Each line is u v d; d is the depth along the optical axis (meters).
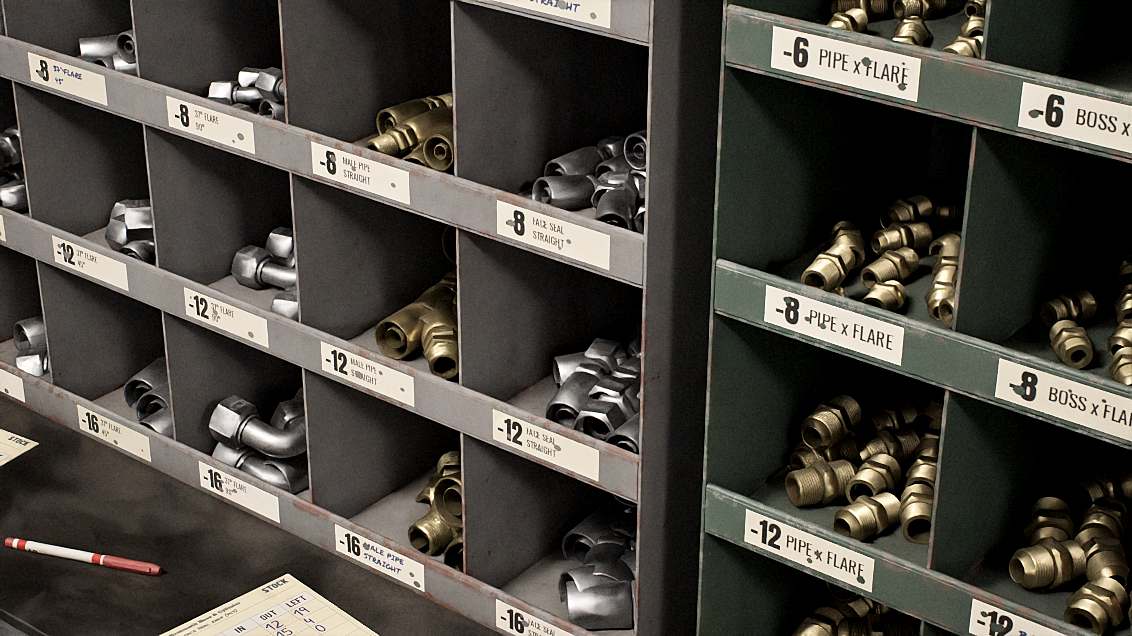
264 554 1.616
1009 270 1.192
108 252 1.667
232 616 1.533
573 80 1.450
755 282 1.227
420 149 1.456
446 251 1.635
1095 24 1.191
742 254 1.268
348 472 1.643
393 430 1.677
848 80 1.129
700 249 1.331
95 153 1.767
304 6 1.442
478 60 1.351
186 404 1.708
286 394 1.812
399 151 1.495
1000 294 1.191
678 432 1.379
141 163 1.815
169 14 1.564
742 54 1.171
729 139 1.213
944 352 1.155
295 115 1.467
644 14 1.207
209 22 1.602
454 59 1.330
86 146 1.756
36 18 1.671
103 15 1.729
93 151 1.764
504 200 1.342
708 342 1.378
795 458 1.391
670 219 1.288
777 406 1.372
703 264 1.341
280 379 1.800
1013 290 1.206
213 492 1.695
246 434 1.678
